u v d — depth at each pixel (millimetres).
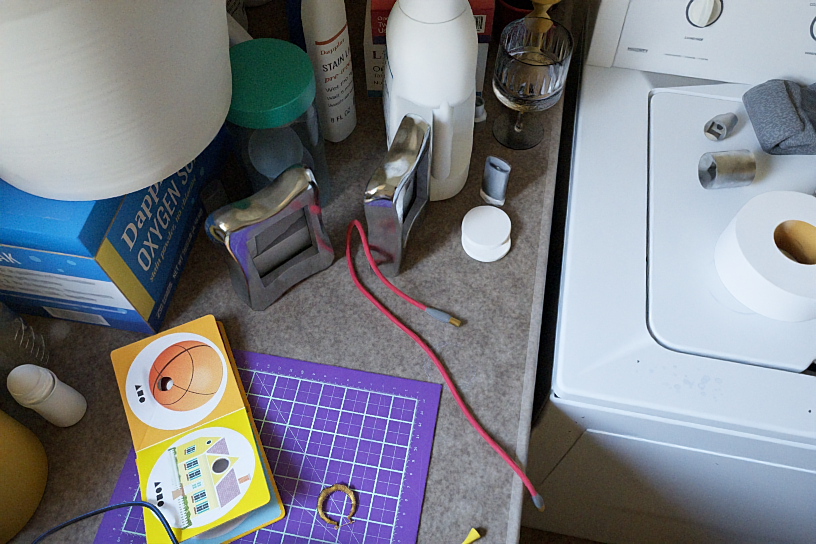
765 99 828
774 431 656
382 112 879
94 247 566
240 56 655
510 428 658
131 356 666
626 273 744
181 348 672
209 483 592
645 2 853
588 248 762
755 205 724
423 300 732
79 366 692
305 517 612
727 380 678
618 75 908
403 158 642
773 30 846
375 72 854
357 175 824
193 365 665
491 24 786
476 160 836
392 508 616
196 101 527
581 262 752
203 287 741
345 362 694
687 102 882
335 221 788
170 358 667
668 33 871
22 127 448
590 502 1058
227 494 582
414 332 712
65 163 496
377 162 835
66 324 717
